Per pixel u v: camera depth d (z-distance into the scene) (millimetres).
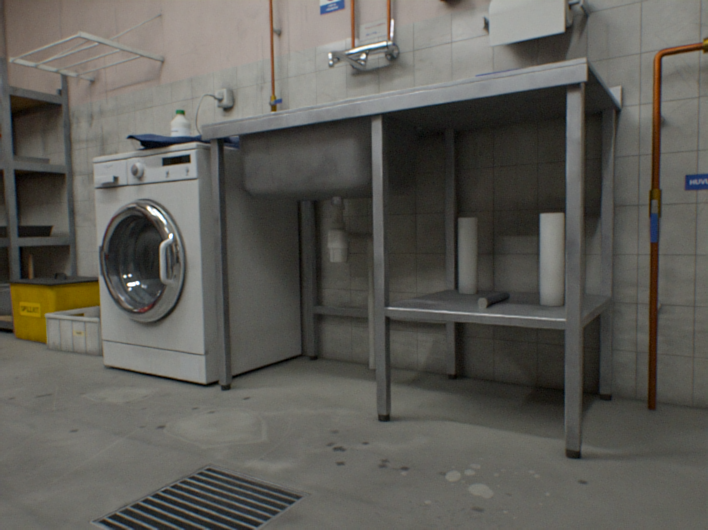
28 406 1741
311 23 2254
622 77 1656
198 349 1911
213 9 2545
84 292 2842
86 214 3195
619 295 1700
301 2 2274
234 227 2007
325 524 1003
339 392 1830
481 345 1951
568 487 1128
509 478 1174
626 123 1658
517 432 1439
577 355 1246
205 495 1134
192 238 1890
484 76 1294
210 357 1921
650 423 1486
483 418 1551
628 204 1670
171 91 2735
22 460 1318
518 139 1834
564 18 1597
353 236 1979
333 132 1621
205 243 1892
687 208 1588
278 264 2219
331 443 1388
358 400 1739
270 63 2384
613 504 1055
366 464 1258
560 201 1775
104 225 2158
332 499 1096
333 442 1394
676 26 1573
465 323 1978
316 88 2262
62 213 3329
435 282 2031
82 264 3250
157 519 1035
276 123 1642
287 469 1240
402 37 2038
